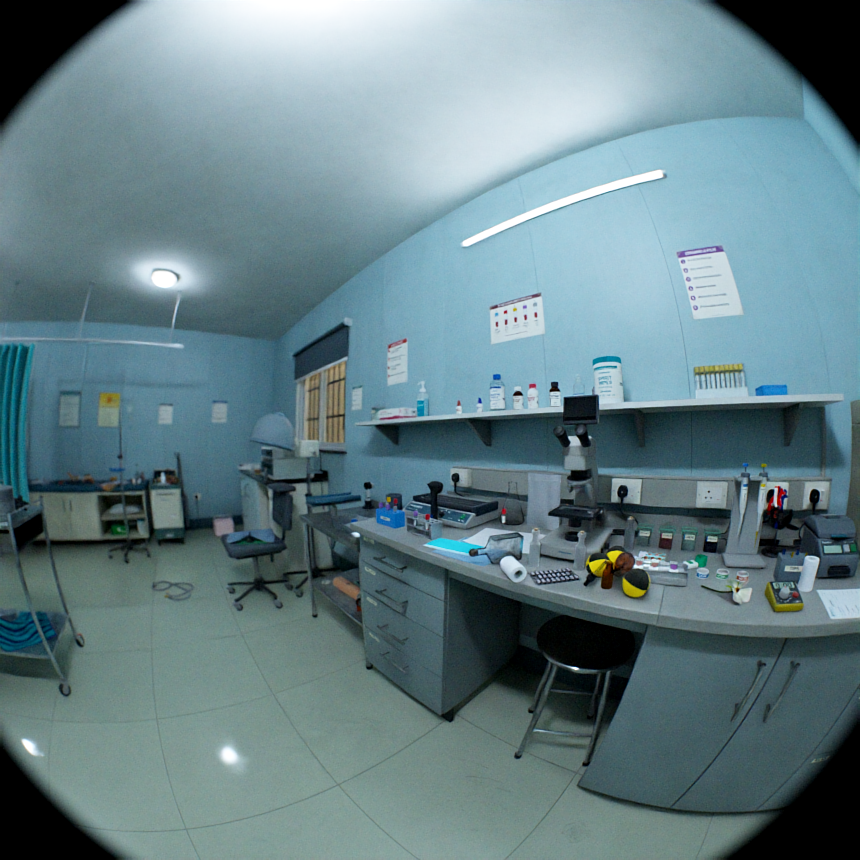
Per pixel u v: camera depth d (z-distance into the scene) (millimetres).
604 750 445
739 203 538
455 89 752
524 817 411
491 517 1255
